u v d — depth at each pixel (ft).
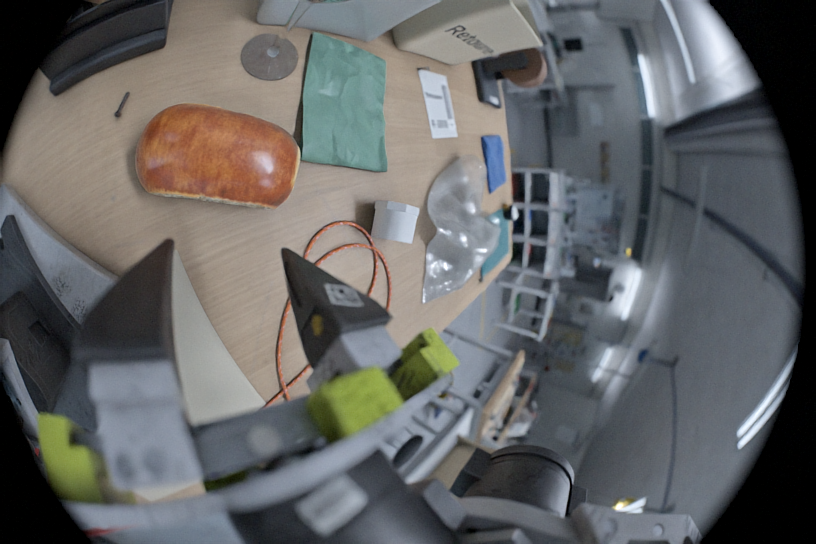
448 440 3.227
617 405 12.230
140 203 0.331
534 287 17.643
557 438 16.675
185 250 0.449
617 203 9.311
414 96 0.889
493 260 1.746
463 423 3.529
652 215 10.307
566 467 0.211
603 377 17.591
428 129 0.997
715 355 2.593
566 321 14.495
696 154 4.541
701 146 3.330
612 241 10.485
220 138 0.330
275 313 0.675
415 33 0.643
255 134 0.384
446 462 3.201
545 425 18.675
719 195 3.052
